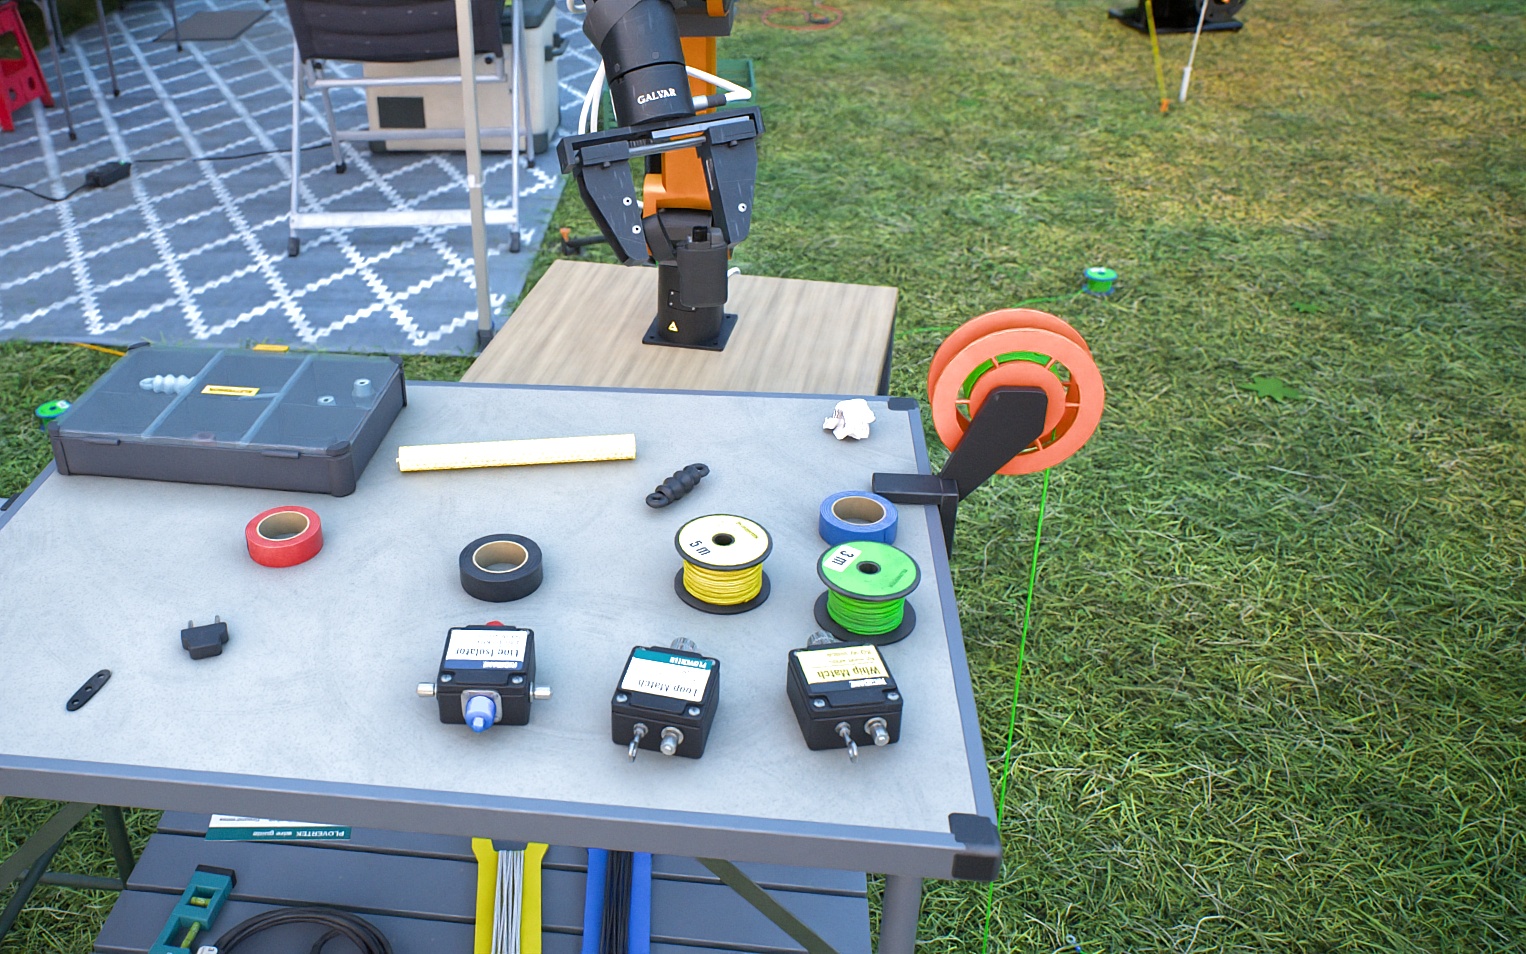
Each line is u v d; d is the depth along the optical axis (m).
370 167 4.148
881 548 0.938
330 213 3.524
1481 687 1.877
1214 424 2.553
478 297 2.926
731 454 1.139
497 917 1.228
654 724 0.819
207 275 3.440
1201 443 2.498
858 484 1.088
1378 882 1.602
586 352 1.448
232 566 1.028
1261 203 3.540
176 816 1.377
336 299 3.262
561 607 0.963
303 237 3.649
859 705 0.809
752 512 1.059
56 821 0.940
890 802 0.784
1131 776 1.767
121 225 3.794
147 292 3.357
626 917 1.223
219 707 0.885
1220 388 2.647
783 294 1.557
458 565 1.015
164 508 1.106
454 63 4.081
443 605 0.972
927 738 0.829
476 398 1.250
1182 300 3.026
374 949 1.189
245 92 5.003
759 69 4.957
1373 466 2.395
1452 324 2.862
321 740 0.853
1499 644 1.962
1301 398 2.622
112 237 3.716
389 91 4.156
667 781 0.807
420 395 1.260
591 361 1.428
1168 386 2.630
